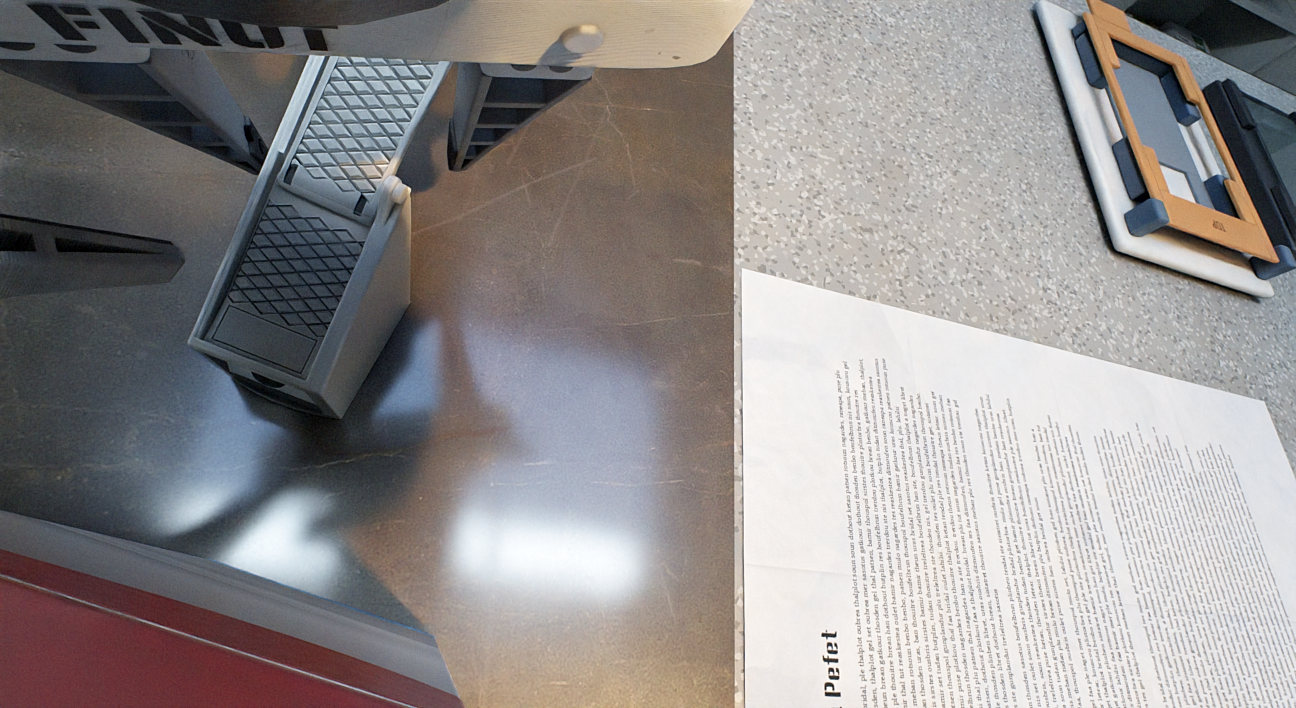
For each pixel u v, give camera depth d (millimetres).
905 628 210
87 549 63
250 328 146
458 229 212
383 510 170
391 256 155
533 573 176
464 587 169
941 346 271
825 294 260
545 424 195
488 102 118
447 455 181
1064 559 247
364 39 74
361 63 142
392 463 175
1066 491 262
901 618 211
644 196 246
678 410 213
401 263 167
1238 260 375
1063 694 221
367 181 145
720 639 187
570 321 213
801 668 193
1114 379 303
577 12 73
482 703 160
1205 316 356
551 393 200
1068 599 239
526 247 218
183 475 157
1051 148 372
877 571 216
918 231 298
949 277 292
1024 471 258
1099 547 256
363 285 147
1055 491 260
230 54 209
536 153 237
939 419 254
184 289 175
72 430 153
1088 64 403
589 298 219
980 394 267
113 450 155
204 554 152
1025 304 304
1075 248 338
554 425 196
